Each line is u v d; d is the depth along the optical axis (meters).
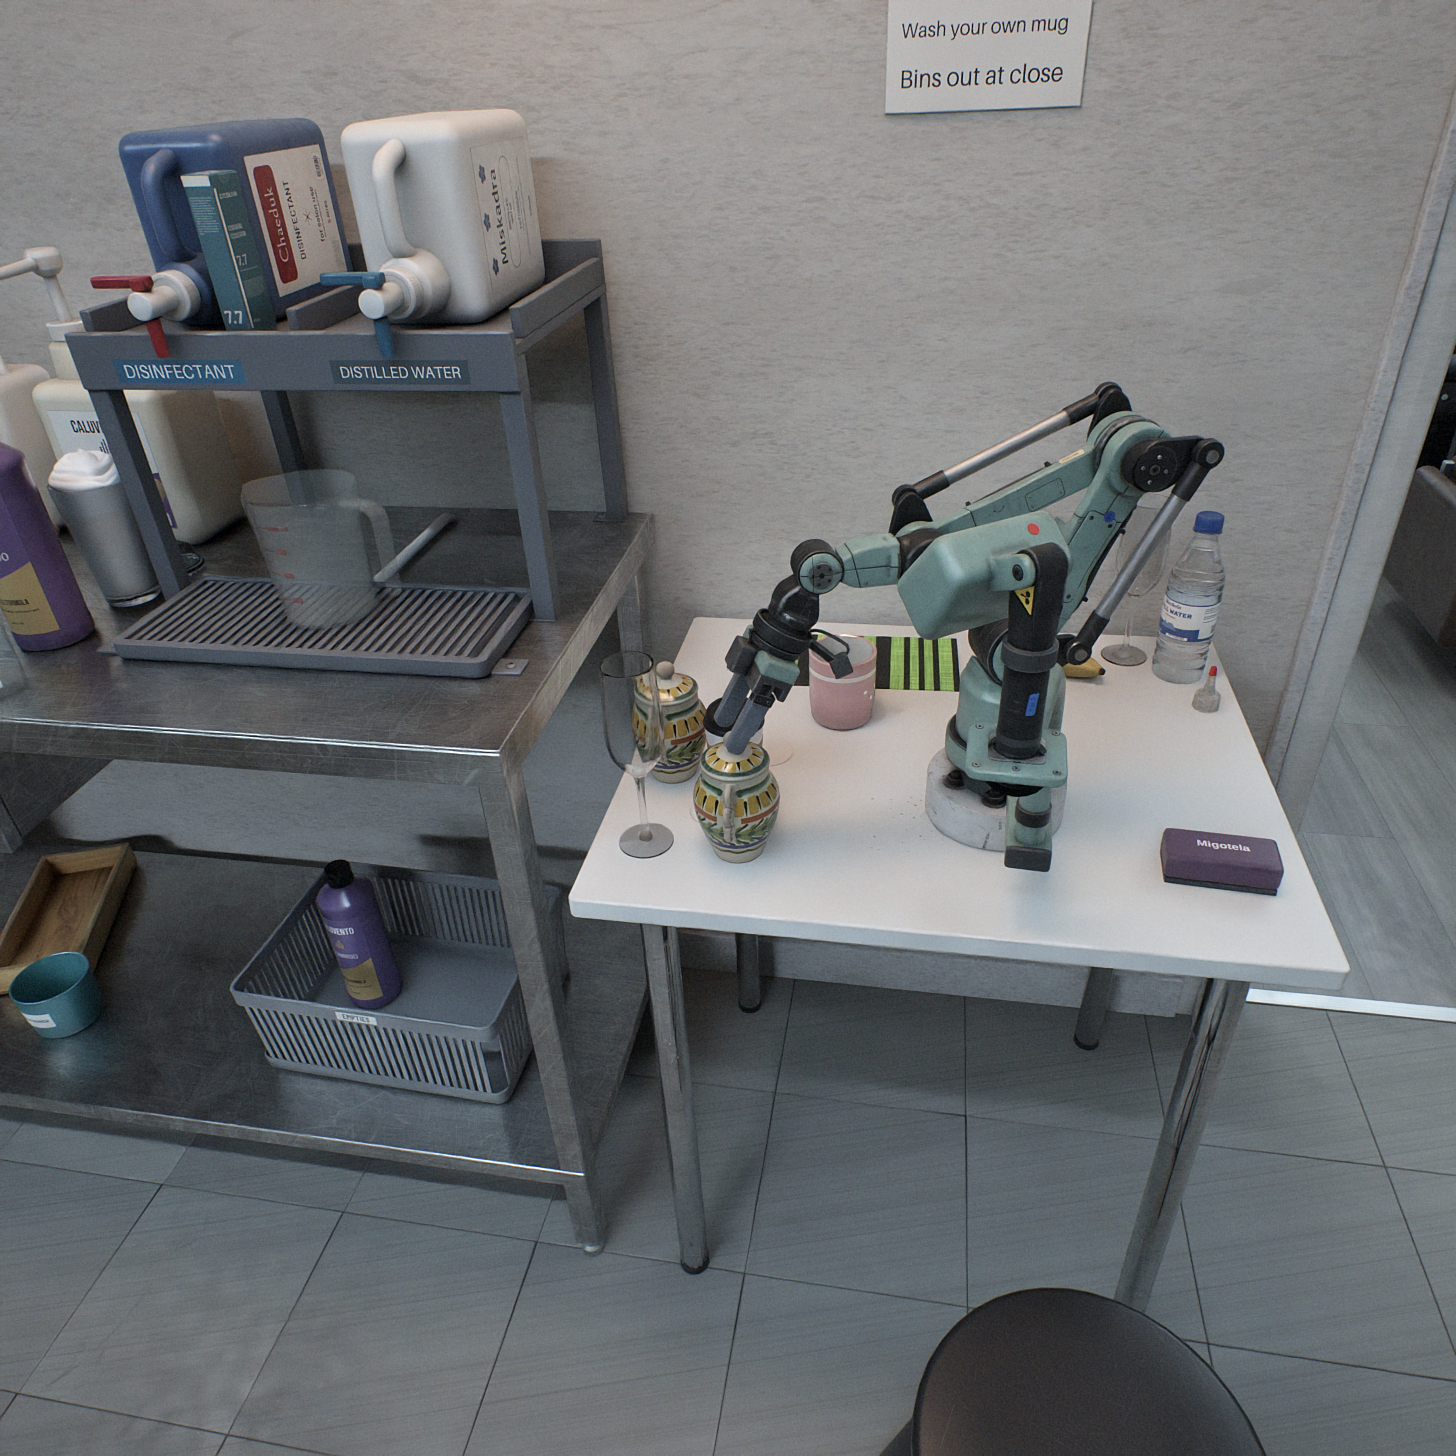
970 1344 0.946
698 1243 1.434
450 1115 1.473
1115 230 1.194
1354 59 1.073
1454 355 2.932
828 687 1.239
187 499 1.395
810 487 1.424
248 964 1.503
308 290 1.211
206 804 1.971
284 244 1.161
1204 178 1.151
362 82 1.249
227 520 1.469
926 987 1.880
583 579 1.291
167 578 1.260
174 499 1.390
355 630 1.155
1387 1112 1.640
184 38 1.258
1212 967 0.940
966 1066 1.748
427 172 1.032
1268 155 1.130
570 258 1.278
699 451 1.424
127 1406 1.357
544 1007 1.216
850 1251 1.489
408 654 1.099
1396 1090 1.673
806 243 1.259
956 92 1.146
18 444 1.414
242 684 1.106
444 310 1.104
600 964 1.706
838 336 1.310
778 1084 1.734
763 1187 1.579
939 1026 1.821
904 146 1.186
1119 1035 1.788
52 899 1.885
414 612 1.224
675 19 1.159
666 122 1.215
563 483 1.485
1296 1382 1.321
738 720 0.981
